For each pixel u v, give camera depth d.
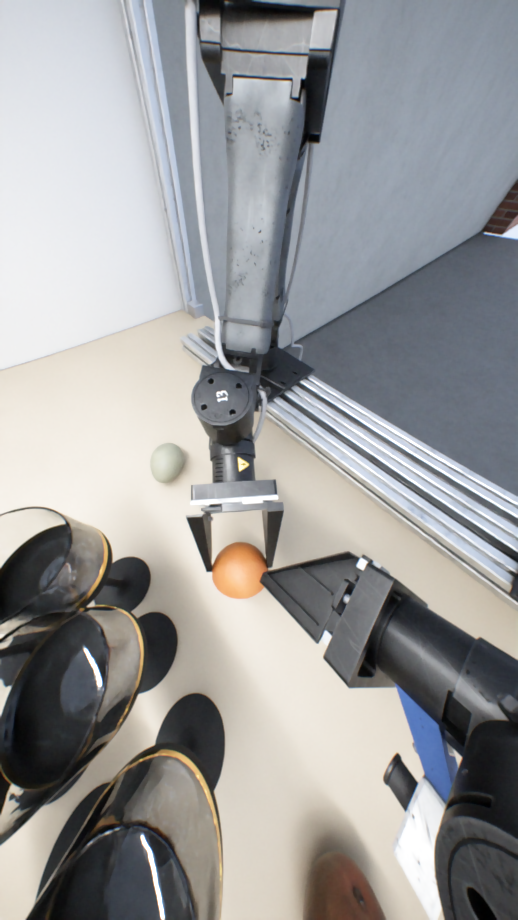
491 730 0.116
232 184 0.214
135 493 0.442
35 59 0.436
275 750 0.282
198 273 1.193
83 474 0.461
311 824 0.260
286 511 0.431
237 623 0.339
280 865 0.250
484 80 1.800
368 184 1.614
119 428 0.526
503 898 0.082
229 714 0.294
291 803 0.266
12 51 0.423
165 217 0.632
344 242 1.789
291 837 0.257
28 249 0.527
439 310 2.517
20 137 0.458
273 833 0.257
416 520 0.395
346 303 2.355
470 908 0.086
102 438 0.509
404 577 0.379
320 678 0.313
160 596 0.354
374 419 0.508
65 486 0.447
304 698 0.303
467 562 0.380
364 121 1.340
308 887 0.227
